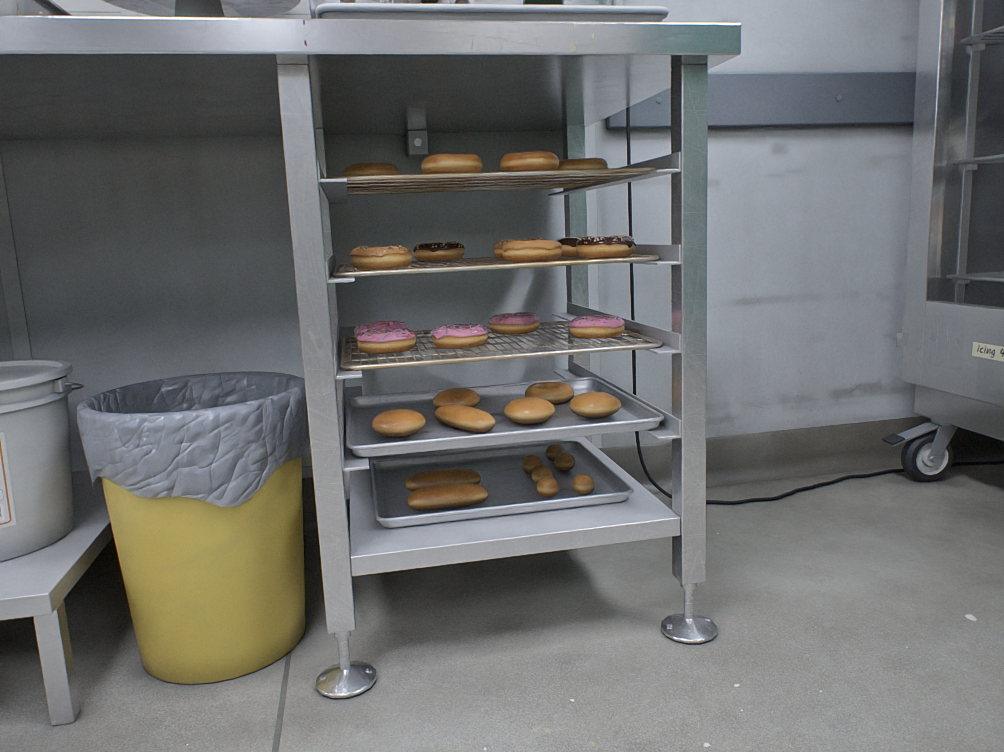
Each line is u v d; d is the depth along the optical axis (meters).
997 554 1.447
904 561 1.434
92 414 1.048
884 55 1.826
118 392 1.216
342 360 1.116
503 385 1.477
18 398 1.091
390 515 1.226
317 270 0.997
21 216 1.518
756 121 1.763
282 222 1.618
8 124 1.304
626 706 1.036
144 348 1.605
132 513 1.076
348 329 1.558
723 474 1.914
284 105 0.956
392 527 1.170
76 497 1.386
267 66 0.956
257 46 0.888
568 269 1.668
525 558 1.518
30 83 0.994
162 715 1.060
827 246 1.880
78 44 0.852
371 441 1.183
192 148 1.559
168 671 1.131
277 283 1.636
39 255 1.536
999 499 1.722
